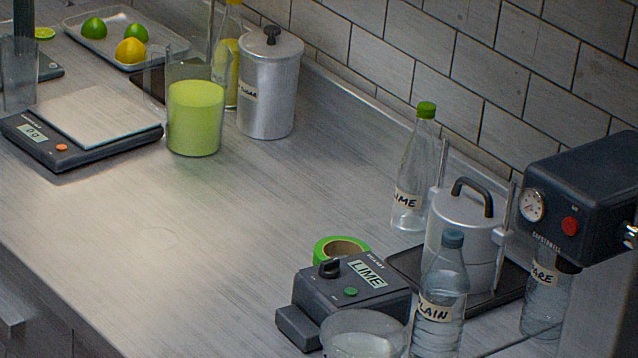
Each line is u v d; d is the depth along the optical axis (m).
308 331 2.196
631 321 2.010
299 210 2.511
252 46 2.626
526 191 1.890
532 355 2.221
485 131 2.419
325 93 2.677
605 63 2.180
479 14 2.353
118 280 2.334
